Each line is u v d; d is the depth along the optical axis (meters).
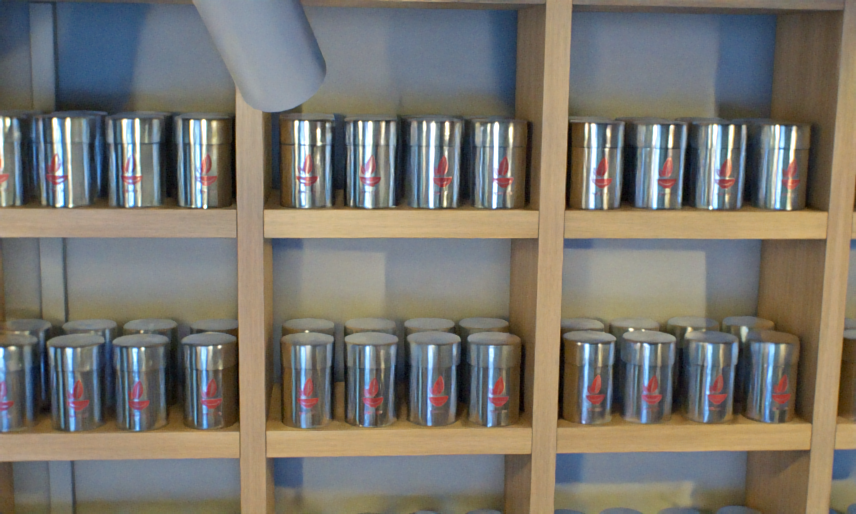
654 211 1.362
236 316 1.552
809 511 1.445
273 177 1.524
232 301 1.548
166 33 1.480
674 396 1.512
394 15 1.500
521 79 1.480
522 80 1.472
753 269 1.602
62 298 1.516
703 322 1.508
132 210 1.310
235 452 1.370
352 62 1.506
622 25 1.528
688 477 1.648
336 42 1.500
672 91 1.549
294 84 0.654
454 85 1.523
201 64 1.491
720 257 1.595
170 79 1.491
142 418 1.358
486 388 1.390
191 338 1.383
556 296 1.369
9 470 1.541
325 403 1.385
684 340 1.437
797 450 1.472
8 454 1.347
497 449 1.397
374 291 1.562
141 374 1.349
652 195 1.369
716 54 1.545
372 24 1.500
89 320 1.466
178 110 1.498
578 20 1.522
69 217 1.305
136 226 1.313
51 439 1.348
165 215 1.314
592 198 1.361
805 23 1.448
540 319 1.372
